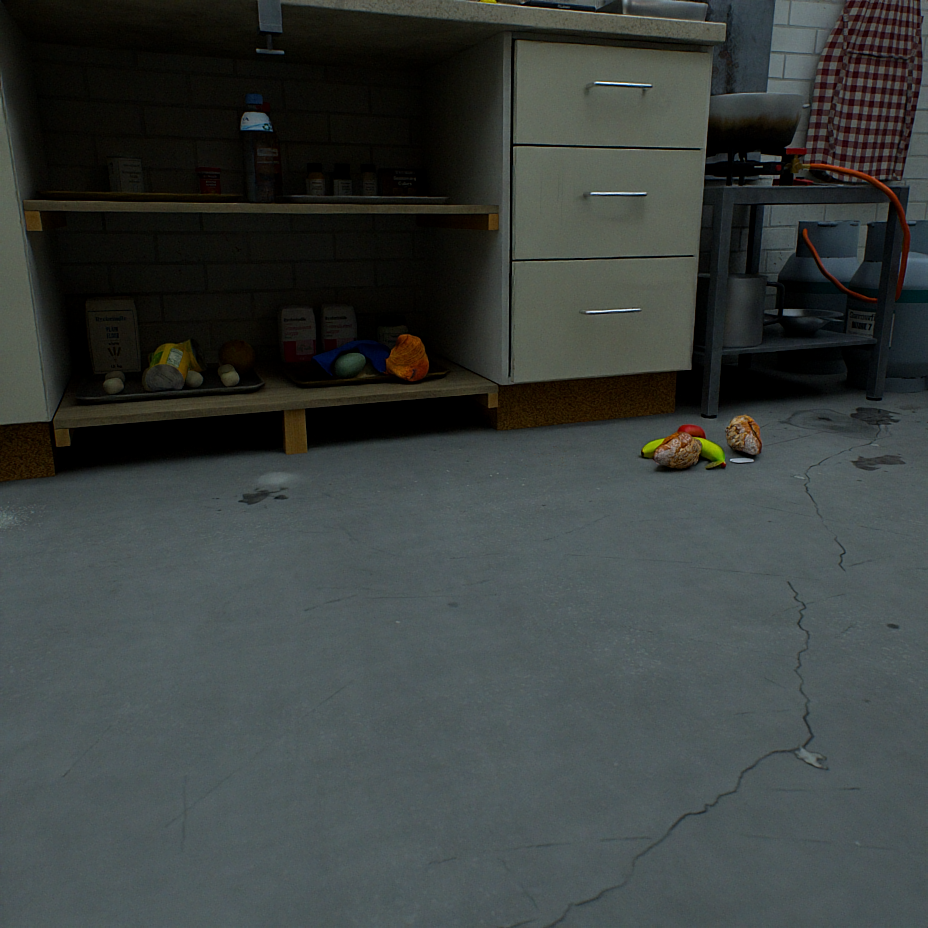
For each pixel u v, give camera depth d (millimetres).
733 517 1417
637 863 670
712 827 709
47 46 1932
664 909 628
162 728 843
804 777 772
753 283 2086
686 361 2051
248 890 645
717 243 1998
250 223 2172
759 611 1085
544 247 1843
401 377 1900
